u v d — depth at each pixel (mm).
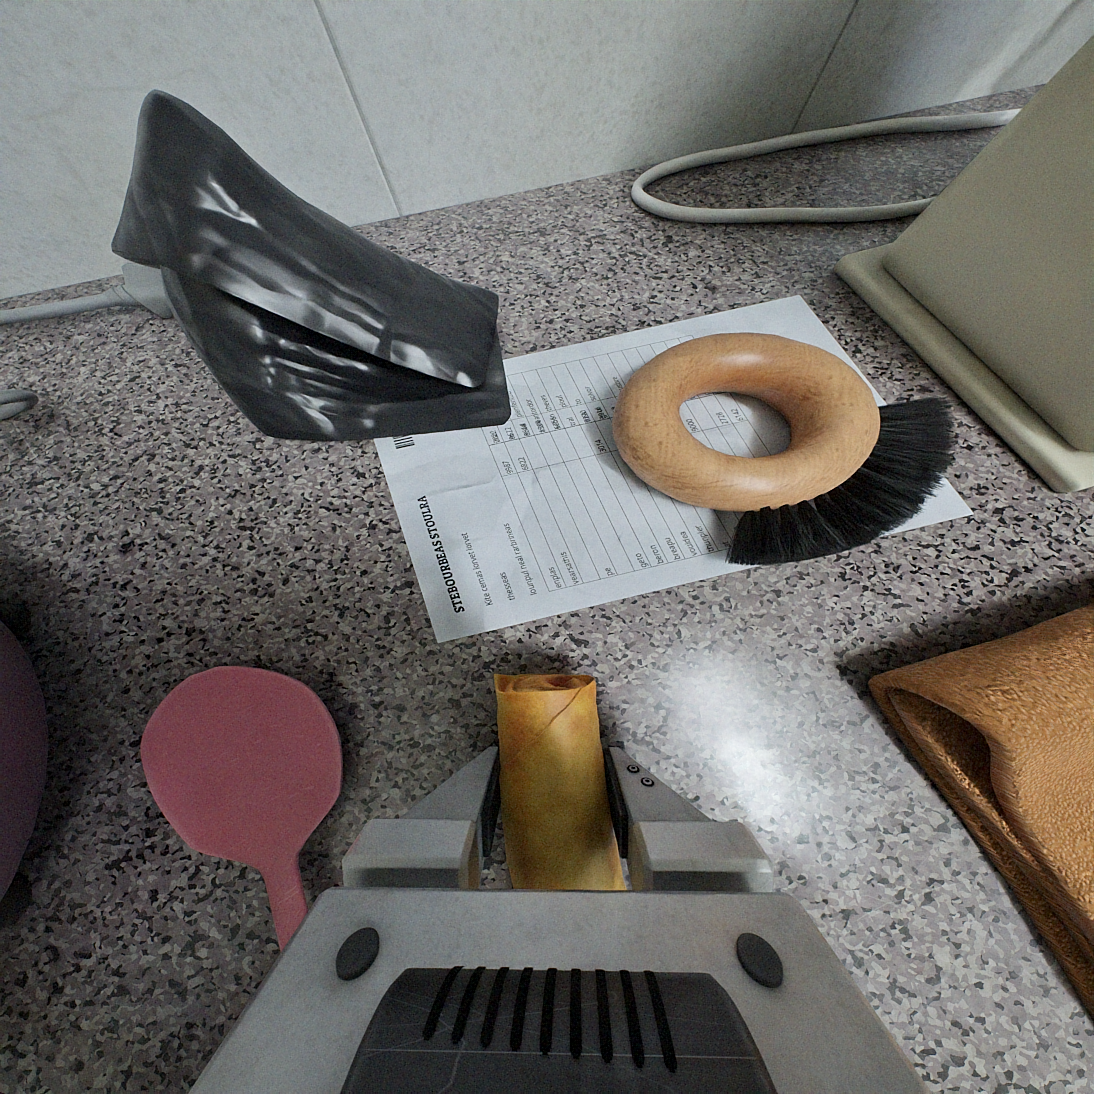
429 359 146
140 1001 107
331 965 50
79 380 170
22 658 118
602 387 159
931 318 153
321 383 146
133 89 134
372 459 153
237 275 112
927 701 109
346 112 153
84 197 159
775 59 168
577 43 149
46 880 116
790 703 123
